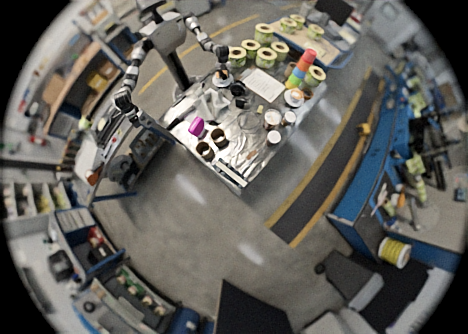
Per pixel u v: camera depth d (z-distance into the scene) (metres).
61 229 0.770
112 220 1.608
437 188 0.436
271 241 1.611
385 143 1.150
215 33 1.743
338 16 0.490
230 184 0.790
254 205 1.629
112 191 1.627
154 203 1.625
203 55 1.715
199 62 1.708
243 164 0.794
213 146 0.798
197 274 1.587
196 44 1.729
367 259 1.215
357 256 1.425
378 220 0.975
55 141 1.289
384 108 1.459
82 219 1.212
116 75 1.533
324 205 1.625
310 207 1.623
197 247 1.605
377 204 0.980
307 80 0.794
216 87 0.814
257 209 1.627
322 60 0.717
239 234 1.615
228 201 1.630
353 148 1.658
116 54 1.463
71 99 1.222
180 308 1.530
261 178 1.641
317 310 1.546
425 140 0.541
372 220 0.975
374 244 0.963
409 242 0.601
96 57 1.136
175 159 1.647
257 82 0.812
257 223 1.620
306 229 1.613
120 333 0.560
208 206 1.627
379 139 1.309
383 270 0.866
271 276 1.589
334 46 0.729
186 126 0.802
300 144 1.659
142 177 1.637
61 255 0.604
